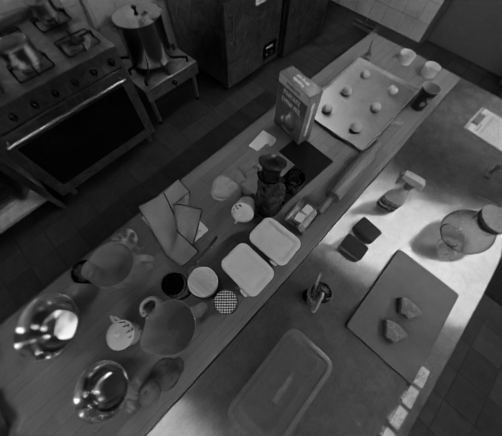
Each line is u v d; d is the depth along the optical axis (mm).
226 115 2369
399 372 768
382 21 3034
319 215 1012
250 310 857
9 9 1530
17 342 722
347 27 3022
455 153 1156
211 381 767
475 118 1239
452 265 930
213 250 945
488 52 2607
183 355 796
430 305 854
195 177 1081
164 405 738
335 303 870
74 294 869
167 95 2477
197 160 2145
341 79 1359
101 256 929
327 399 750
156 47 1853
